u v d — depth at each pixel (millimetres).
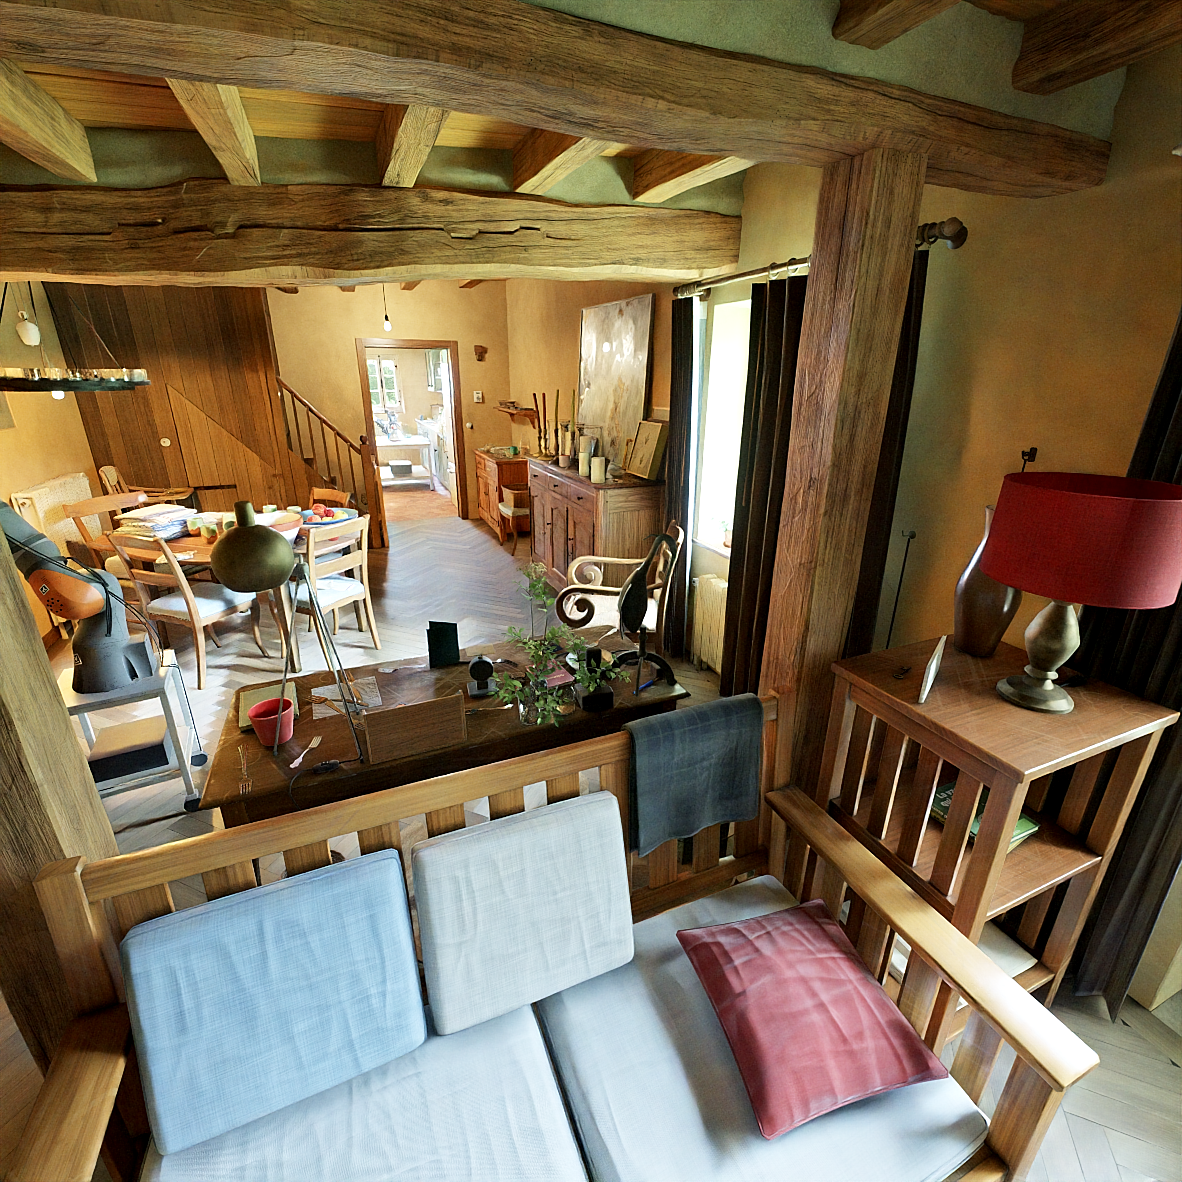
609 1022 1227
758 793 1579
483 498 6813
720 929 1322
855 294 1341
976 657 1571
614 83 998
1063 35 1231
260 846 1105
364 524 3489
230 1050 1019
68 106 1889
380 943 1117
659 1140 1038
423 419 10590
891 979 1581
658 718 1427
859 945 1423
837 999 1155
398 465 8960
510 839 1220
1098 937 1605
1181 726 1373
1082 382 1617
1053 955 1596
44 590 1997
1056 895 1706
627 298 3875
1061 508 1131
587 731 1749
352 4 831
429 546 6069
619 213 2644
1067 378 1649
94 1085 939
